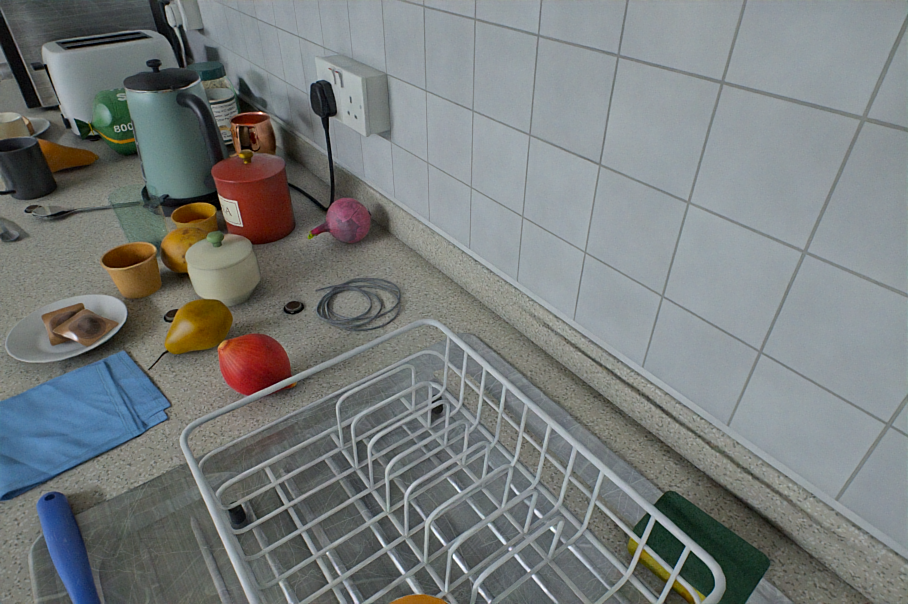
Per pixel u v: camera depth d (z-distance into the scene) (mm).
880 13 335
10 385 672
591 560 502
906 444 411
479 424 594
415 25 709
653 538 479
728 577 452
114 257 815
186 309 693
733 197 450
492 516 426
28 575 488
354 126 850
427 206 847
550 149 596
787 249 430
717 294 494
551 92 566
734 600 438
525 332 739
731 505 543
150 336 744
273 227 923
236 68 1343
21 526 525
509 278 740
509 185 673
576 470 573
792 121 395
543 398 649
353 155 992
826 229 402
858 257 392
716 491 555
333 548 511
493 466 581
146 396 654
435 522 531
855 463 448
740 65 410
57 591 475
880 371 407
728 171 446
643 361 597
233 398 655
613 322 613
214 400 652
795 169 405
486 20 604
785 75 388
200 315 689
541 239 661
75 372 684
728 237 466
